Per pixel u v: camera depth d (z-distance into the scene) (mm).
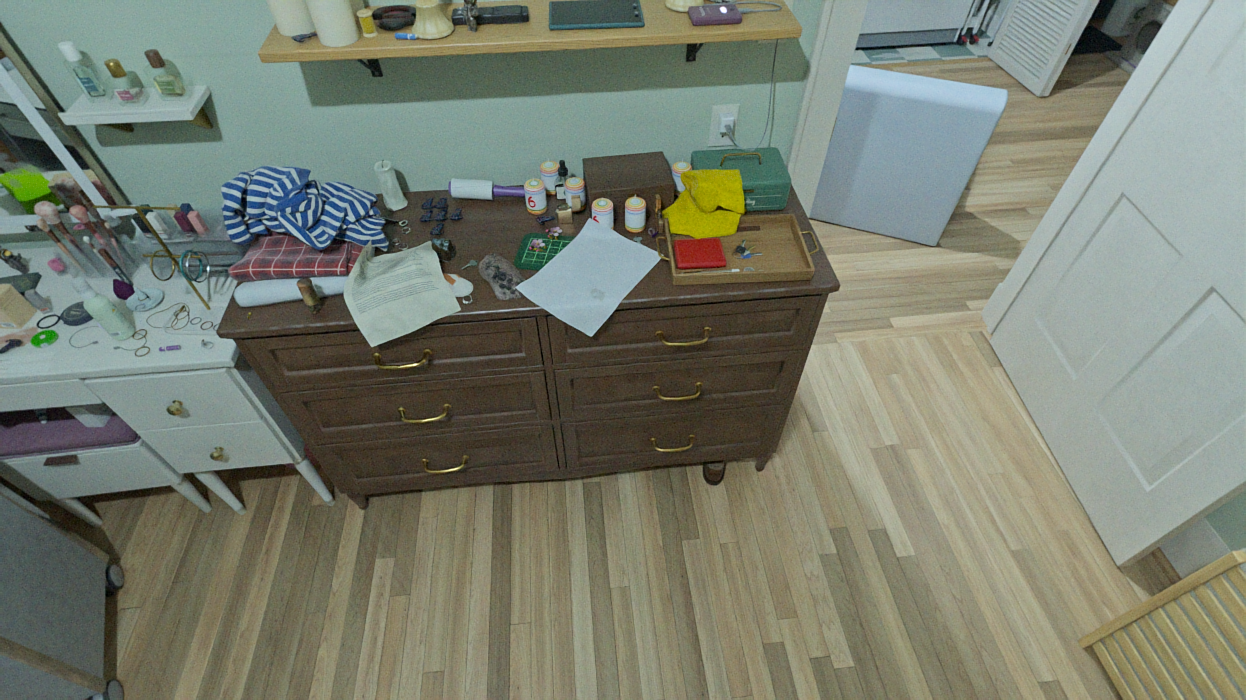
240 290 1362
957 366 2385
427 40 1236
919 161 2556
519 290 1390
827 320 2544
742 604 1809
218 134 1526
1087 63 3990
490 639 1749
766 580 1853
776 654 1722
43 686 1477
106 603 1821
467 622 1778
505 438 1778
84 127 1483
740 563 1888
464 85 1497
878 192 2731
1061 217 2087
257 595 1832
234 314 1366
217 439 1641
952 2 3936
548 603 1812
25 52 1355
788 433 2189
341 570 1878
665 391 1682
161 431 1593
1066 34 3459
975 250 2824
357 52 1219
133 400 1496
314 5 1164
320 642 1747
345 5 1185
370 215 1435
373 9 1334
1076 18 3388
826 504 2012
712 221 1522
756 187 1544
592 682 1677
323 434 1664
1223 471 1543
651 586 1843
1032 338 2203
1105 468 1901
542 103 1550
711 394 1724
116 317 1426
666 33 1255
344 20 1195
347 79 1459
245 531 1961
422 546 1925
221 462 1719
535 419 1713
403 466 1820
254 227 1404
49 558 1587
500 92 1518
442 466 1844
